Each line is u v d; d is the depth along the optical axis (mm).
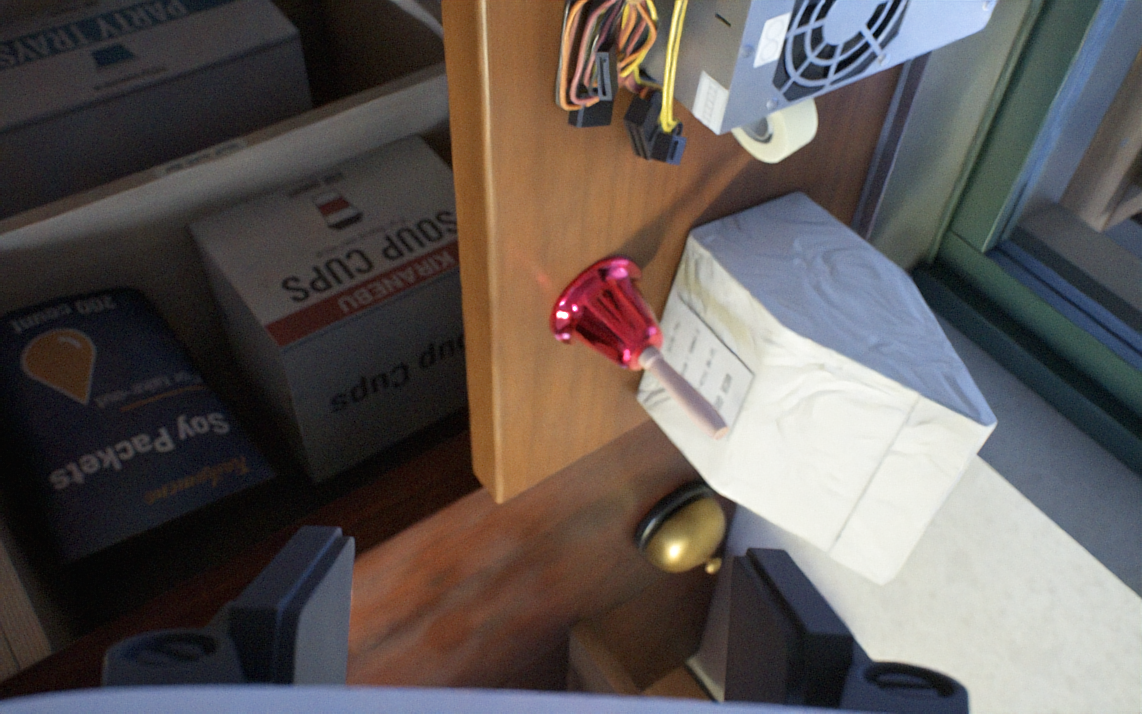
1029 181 812
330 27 1458
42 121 1167
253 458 1000
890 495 661
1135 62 879
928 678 128
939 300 888
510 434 716
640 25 498
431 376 1145
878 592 1007
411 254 1060
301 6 1444
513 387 681
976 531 855
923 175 794
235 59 1245
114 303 1056
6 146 1163
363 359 1061
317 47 1497
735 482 720
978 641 917
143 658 120
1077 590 795
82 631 1112
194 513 1368
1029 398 850
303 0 1440
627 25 498
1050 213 977
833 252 688
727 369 683
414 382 1134
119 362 1011
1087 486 803
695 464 743
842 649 130
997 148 799
